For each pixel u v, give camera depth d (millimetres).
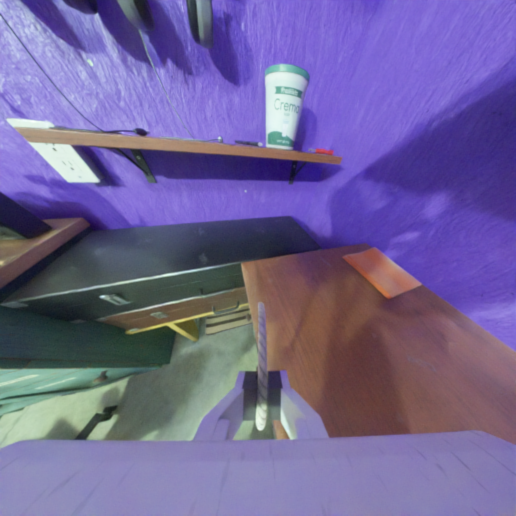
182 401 612
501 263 198
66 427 525
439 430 126
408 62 255
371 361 166
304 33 283
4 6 187
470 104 200
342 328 194
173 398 617
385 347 179
